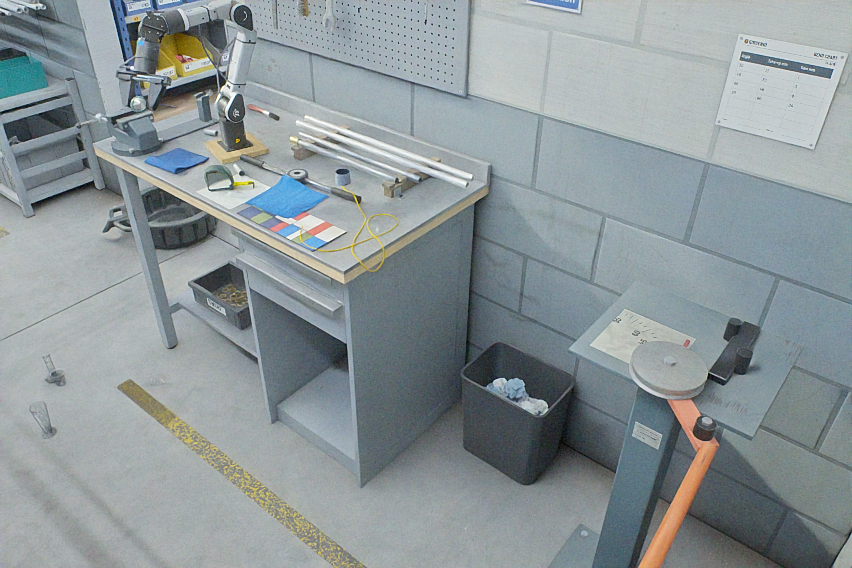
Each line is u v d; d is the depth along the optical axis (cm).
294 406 241.2
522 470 218.8
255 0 235.3
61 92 353.0
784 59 141.3
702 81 154.3
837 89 138.3
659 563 99.8
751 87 147.7
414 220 186.9
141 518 211.6
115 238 344.1
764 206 157.7
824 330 161.5
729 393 137.9
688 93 157.4
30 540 205.0
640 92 164.6
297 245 176.0
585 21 165.5
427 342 219.7
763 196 156.9
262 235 183.4
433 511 214.7
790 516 190.9
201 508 214.8
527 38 177.4
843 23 132.6
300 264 178.7
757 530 200.5
